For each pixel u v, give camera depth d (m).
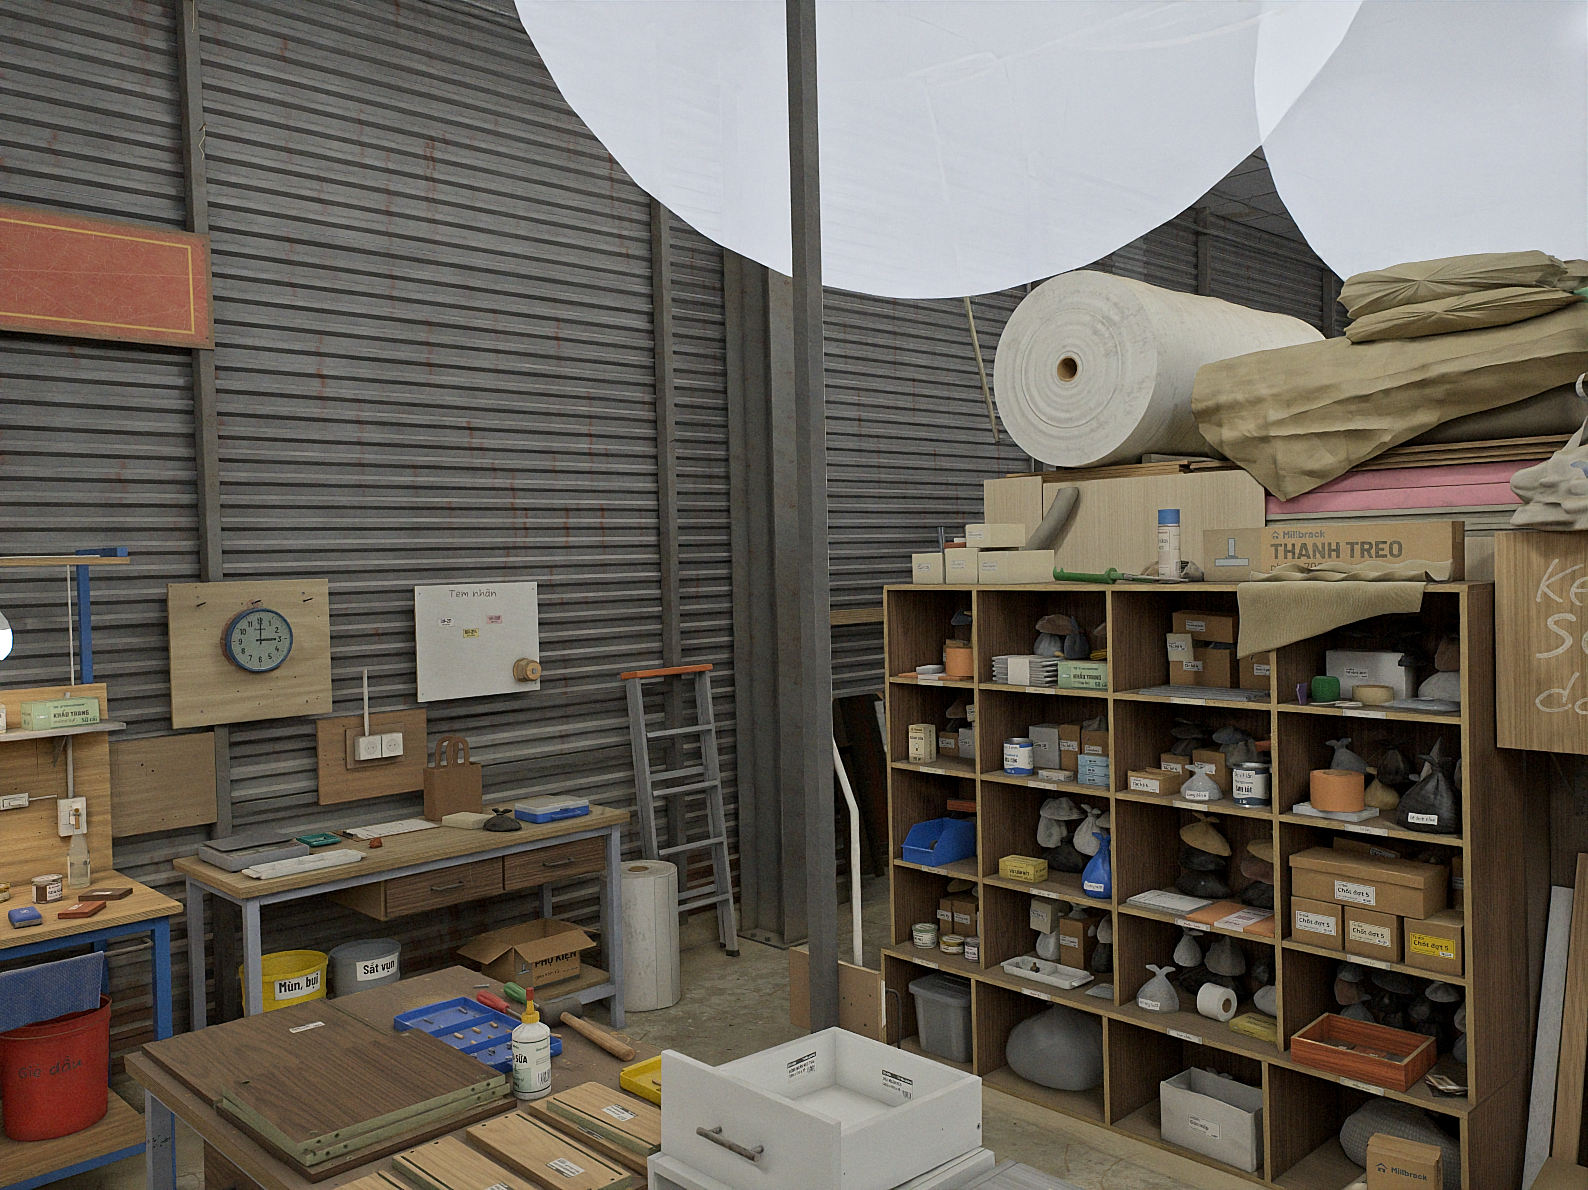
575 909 5.772
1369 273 4.054
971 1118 2.111
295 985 4.320
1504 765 3.528
